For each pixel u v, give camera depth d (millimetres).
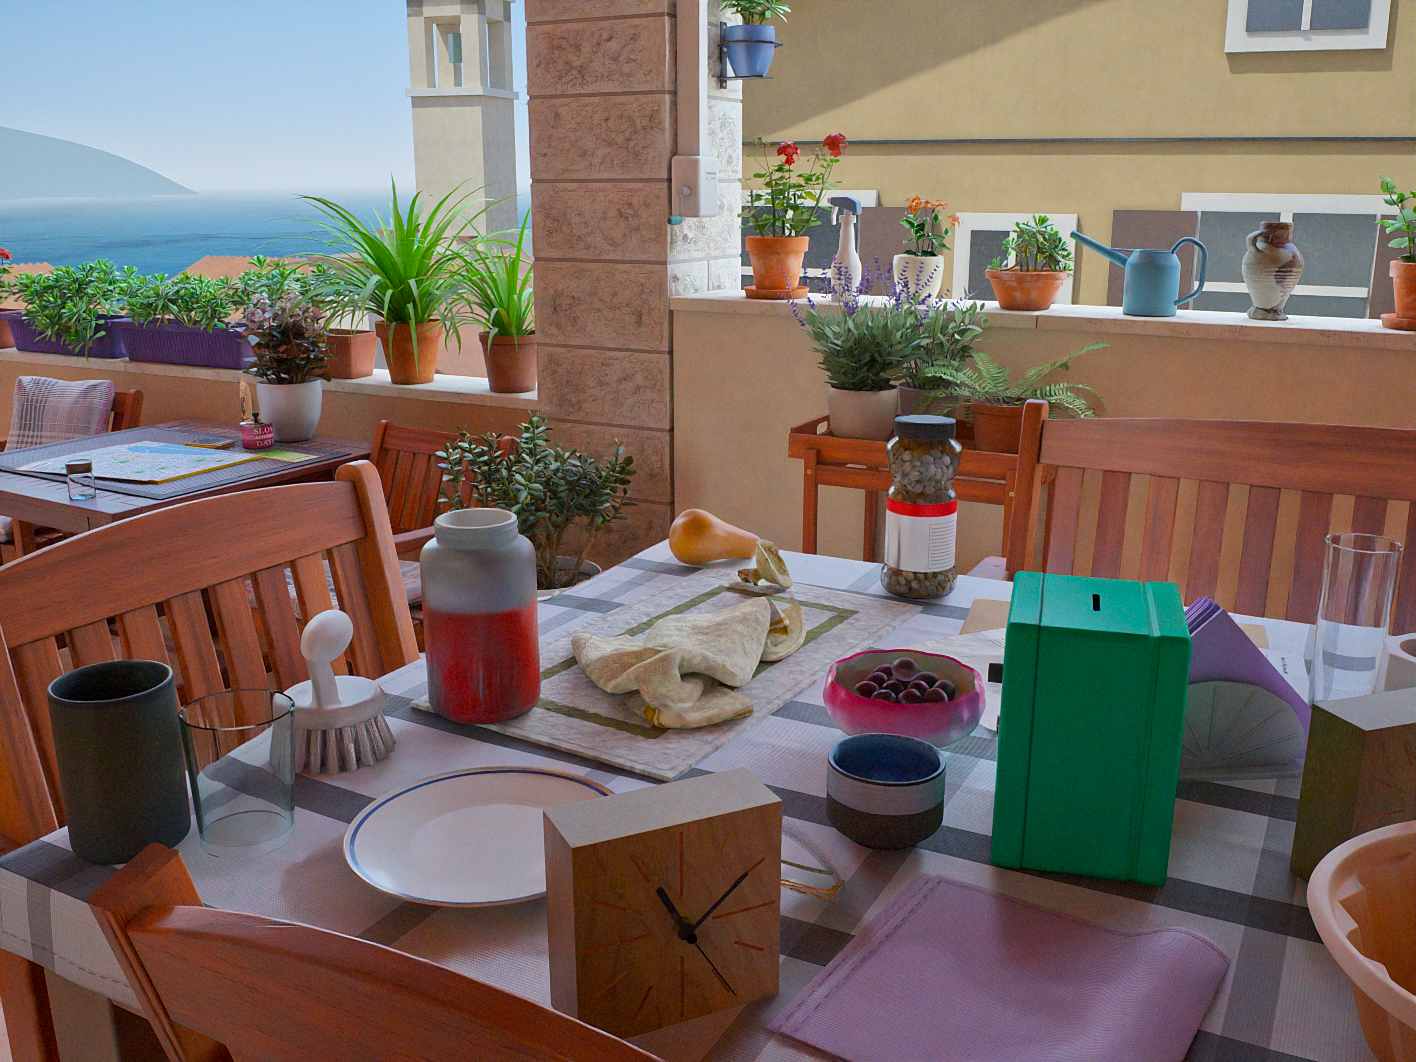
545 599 1406
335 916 794
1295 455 1824
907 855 868
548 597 1412
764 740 1049
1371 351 2718
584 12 3402
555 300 3651
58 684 855
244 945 573
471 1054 521
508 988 723
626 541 3734
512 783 948
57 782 1205
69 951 819
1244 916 792
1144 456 1921
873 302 3023
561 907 665
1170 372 2925
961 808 934
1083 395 3030
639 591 1435
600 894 650
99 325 4743
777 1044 675
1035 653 804
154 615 1305
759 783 706
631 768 994
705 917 672
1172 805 805
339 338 4192
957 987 718
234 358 4473
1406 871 705
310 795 953
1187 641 780
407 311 4018
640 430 3626
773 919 703
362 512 1545
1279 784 968
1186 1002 683
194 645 1342
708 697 1106
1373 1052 636
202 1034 686
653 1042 677
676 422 3575
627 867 654
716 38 3540
